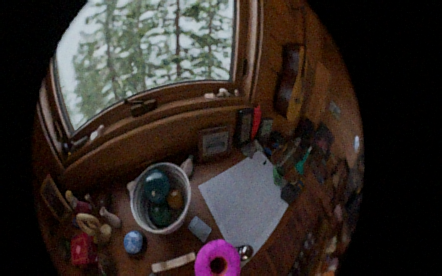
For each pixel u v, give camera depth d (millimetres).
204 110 408
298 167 431
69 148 224
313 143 1730
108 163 338
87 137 264
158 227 268
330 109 981
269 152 494
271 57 353
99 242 210
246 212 326
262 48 296
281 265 666
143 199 291
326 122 1302
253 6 164
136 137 332
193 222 300
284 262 674
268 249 854
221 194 375
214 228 301
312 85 583
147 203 304
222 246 182
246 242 262
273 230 270
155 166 305
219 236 284
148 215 283
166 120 359
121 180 398
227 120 496
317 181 1323
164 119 364
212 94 432
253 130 533
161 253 246
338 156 921
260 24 217
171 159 482
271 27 213
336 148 997
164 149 463
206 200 361
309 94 664
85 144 257
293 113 482
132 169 441
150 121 362
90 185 348
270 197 352
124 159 372
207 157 465
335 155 1069
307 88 556
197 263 164
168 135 411
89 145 261
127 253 223
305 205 1077
